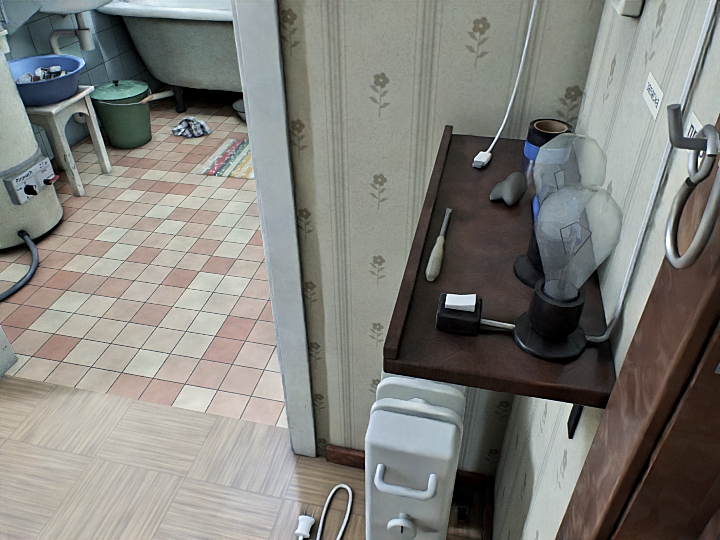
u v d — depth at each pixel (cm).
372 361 115.0
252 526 124.4
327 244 100.0
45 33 262.2
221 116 319.8
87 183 255.4
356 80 81.2
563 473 57.2
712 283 26.1
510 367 43.7
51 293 191.3
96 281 196.5
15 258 208.1
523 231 59.3
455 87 78.6
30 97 218.8
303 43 79.8
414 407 75.8
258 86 84.1
